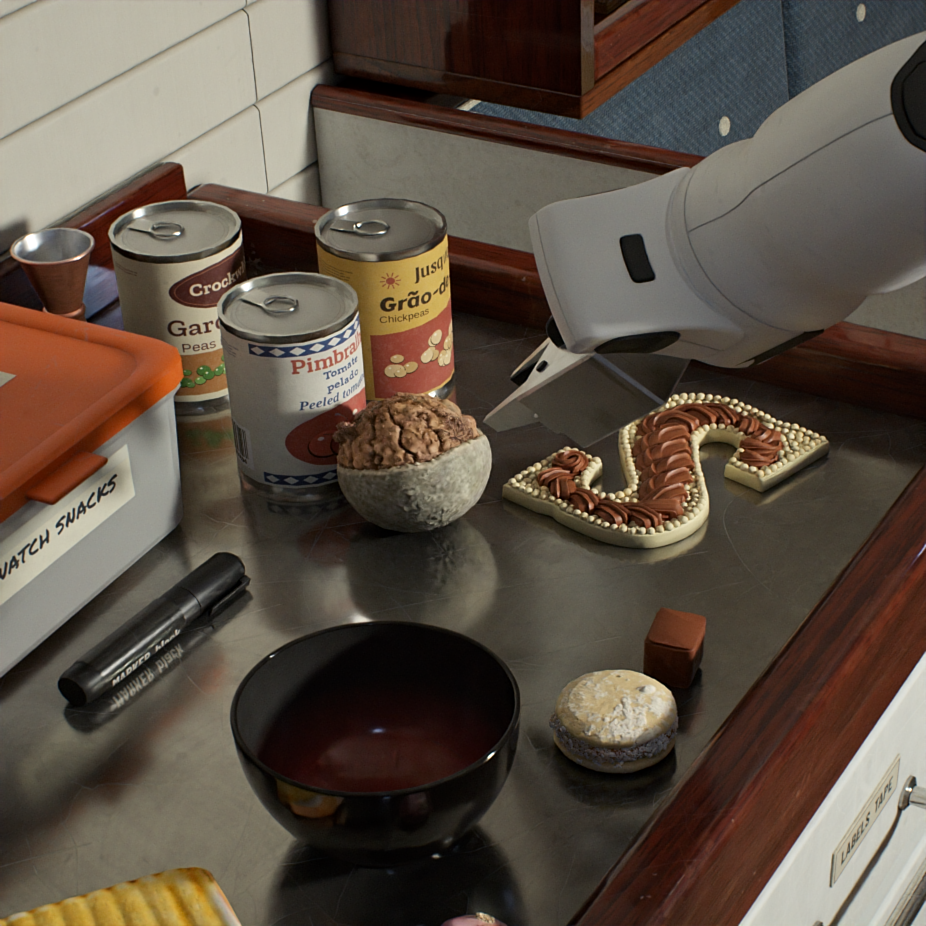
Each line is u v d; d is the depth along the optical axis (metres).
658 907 0.846
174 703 1.024
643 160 1.411
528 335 1.318
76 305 1.191
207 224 1.235
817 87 0.785
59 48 1.276
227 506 1.167
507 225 1.498
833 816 1.058
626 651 1.046
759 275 0.819
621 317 0.831
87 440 1.032
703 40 1.903
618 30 1.460
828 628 0.994
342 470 1.117
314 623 1.074
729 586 1.089
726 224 0.819
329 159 1.546
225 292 1.223
